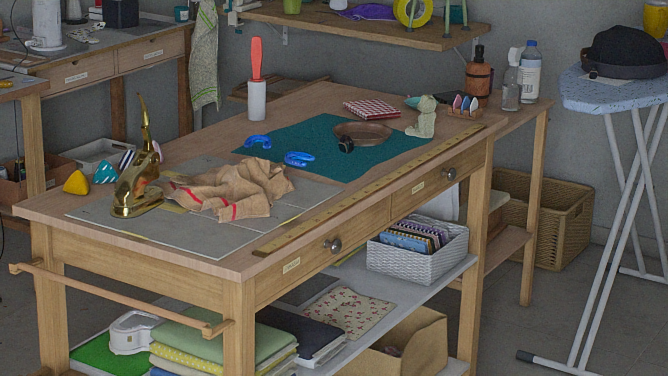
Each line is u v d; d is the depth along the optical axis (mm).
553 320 3862
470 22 4467
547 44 4357
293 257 2323
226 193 2448
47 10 3946
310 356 2547
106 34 4287
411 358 3095
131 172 2349
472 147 2984
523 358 3586
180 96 4608
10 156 4446
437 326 3211
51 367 2537
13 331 3684
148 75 5046
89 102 4762
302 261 2357
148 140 2383
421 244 2973
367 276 3029
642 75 3263
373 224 2594
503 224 3876
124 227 2300
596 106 3042
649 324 3855
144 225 2313
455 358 3345
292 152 2725
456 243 3072
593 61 3296
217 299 2235
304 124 2970
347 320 2784
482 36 4487
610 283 3570
